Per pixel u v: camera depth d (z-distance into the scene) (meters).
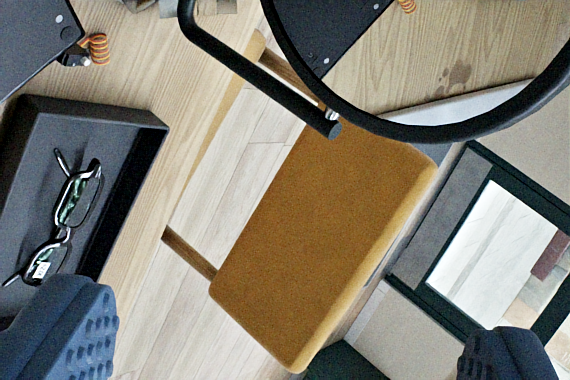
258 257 1.038
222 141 1.967
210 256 2.321
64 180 0.488
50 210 0.494
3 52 0.334
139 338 2.292
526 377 0.082
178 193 0.616
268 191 1.037
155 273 2.121
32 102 0.409
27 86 0.414
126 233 0.592
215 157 1.989
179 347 2.567
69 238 0.496
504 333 0.093
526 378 0.082
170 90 0.524
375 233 0.936
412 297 3.971
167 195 0.605
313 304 0.982
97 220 0.545
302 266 0.995
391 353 4.041
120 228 0.536
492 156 3.620
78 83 0.447
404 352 3.987
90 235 0.549
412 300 3.972
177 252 1.160
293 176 1.013
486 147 3.638
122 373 2.351
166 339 2.447
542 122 3.402
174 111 0.543
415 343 3.939
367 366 4.062
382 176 0.936
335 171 0.975
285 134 2.207
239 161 2.100
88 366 0.090
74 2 0.403
